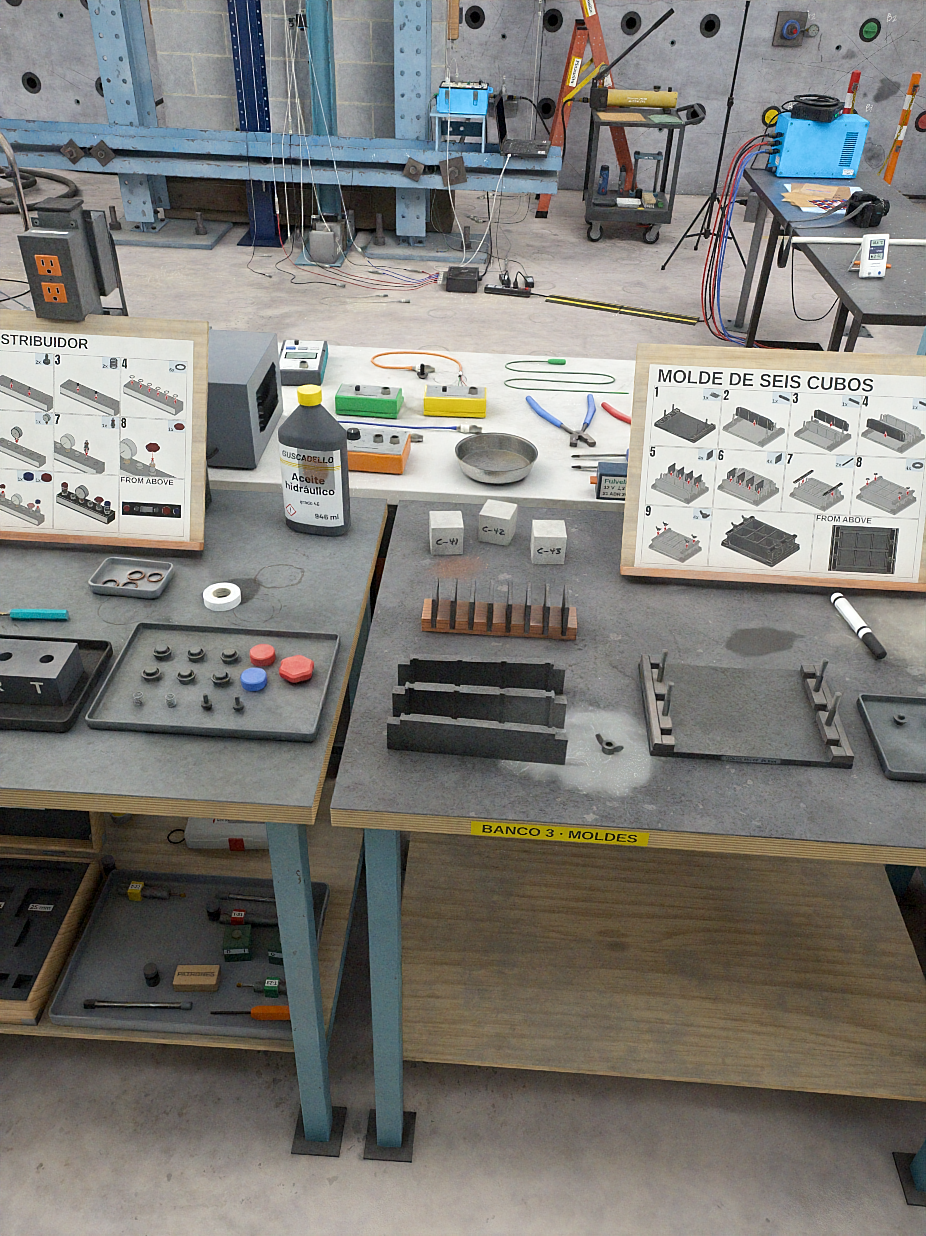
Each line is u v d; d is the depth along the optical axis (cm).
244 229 593.2
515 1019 161.0
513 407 200.5
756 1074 154.9
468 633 137.4
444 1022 160.2
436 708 121.5
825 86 649.6
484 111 499.2
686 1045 158.4
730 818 111.2
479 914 177.1
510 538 156.8
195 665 129.7
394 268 542.5
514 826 110.8
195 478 149.7
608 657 134.0
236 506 163.6
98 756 116.2
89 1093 171.0
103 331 147.8
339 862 185.6
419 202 549.3
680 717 123.2
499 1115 169.7
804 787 115.5
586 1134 167.6
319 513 154.2
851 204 364.1
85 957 167.6
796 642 138.0
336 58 546.5
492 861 186.8
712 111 661.6
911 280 312.6
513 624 136.0
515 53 648.4
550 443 187.9
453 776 115.2
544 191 518.1
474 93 494.6
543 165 510.8
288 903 127.9
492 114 669.7
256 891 179.3
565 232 608.8
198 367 147.8
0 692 121.8
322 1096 156.2
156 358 147.9
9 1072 173.7
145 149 518.2
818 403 145.0
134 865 183.8
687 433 146.1
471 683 126.7
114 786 112.5
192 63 552.5
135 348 147.8
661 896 181.5
